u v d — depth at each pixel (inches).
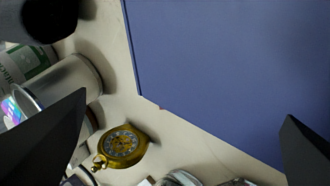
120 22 11.52
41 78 13.47
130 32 10.26
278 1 6.57
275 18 6.80
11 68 14.81
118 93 14.22
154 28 9.38
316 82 6.95
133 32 10.10
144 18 9.44
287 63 7.17
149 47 9.97
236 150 11.04
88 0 12.08
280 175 10.28
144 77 10.97
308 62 6.83
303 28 6.52
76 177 24.60
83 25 13.19
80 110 4.91
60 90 13.38
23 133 3.74
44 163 3.91
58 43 15.44
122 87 13.73
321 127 7.46
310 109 7.40
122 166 13.59
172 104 10.73
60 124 4.13
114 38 12.26
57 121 4.09
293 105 7.64
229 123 9.41
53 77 13.52
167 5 8.59
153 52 9.97
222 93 8.96
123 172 18.51
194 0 7.93
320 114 7.30
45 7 11.57
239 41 7.69
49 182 4.22
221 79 8.71
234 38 7.74
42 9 11.90
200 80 9.26
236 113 9.01
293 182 4.92
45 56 15.67
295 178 4.88
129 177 18.32
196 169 13.31
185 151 13.14
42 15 11.38
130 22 9.94
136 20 9.71
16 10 11.01
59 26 11.93
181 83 9.87
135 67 11.02
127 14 9.91
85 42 13.78
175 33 8.93
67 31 12.04
